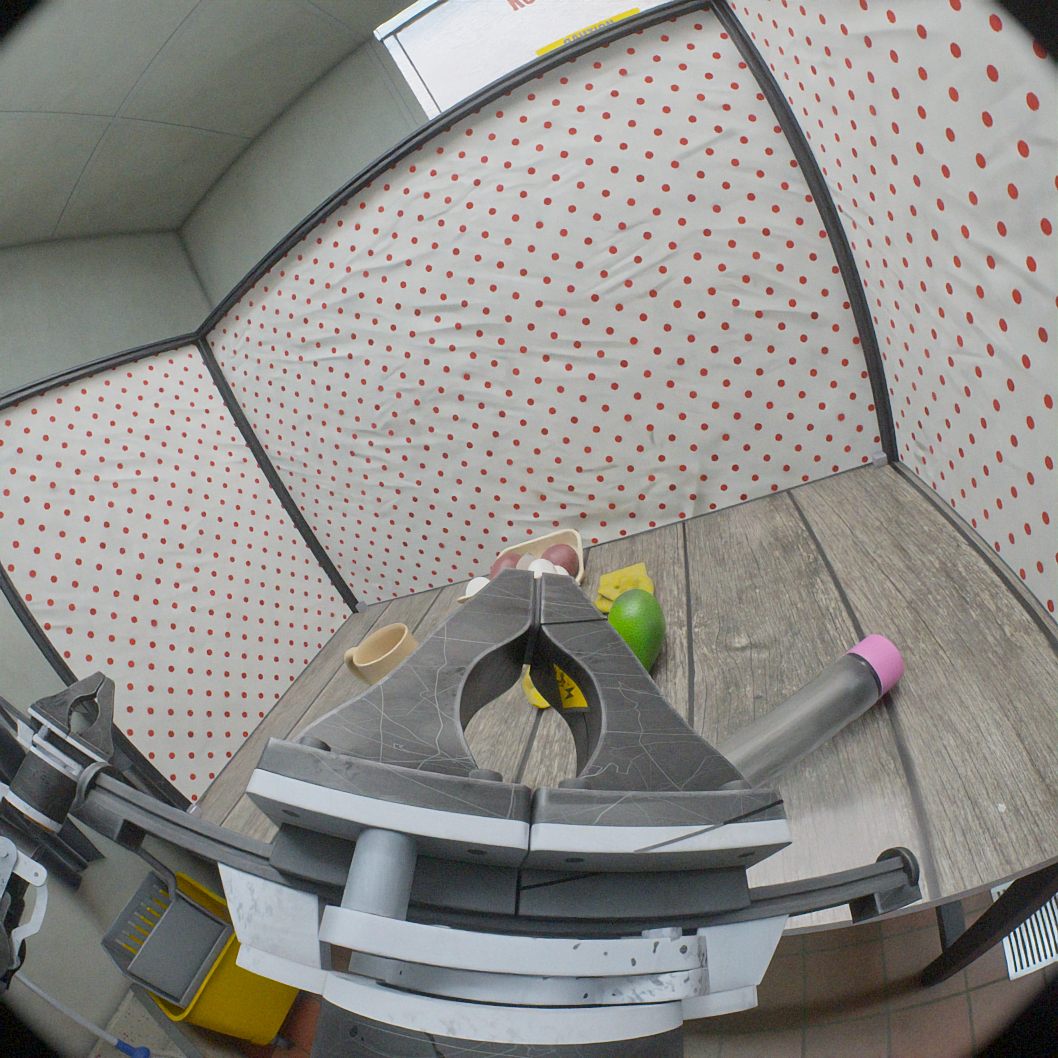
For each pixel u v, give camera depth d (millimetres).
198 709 641
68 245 1060
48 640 439
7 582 401
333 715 77
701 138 455
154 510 669
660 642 466
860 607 392
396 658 570
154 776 518
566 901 57
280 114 1232
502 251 604
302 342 759
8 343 866
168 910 604
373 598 1015
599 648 101
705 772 75
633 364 634
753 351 574
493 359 687
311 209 1412
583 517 773
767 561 536
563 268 595
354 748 72
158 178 1145
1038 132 96
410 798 58
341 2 805
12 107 415
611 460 713
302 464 892
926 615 333
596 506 757
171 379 743
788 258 499
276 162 1338
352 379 769
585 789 65
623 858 56
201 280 1654
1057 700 183
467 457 780
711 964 51
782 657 398
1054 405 190
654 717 86
